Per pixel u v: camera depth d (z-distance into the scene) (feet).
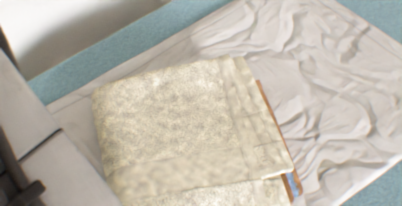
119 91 2.867
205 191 2.600
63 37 3.335
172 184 2.617
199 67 2.888
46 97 3.028
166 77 2.883
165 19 3.279
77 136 2.892
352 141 2.848
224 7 3.297
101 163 2.815
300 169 2.777
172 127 2.770
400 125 2.889
